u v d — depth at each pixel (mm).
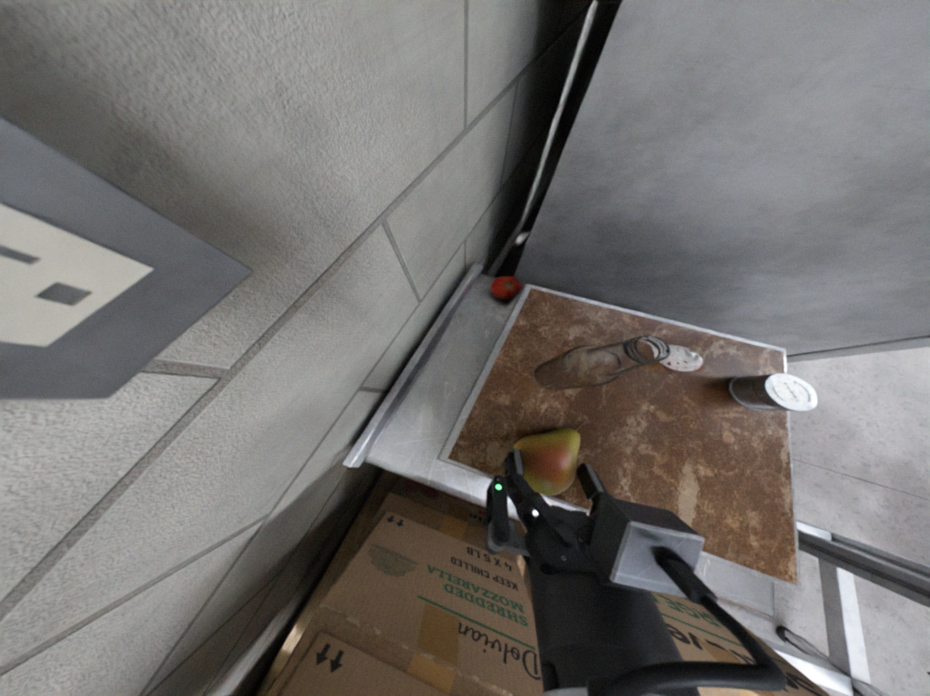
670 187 332
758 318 523
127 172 86
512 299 540
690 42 215
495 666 266
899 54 191
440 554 421
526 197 932
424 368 470
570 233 462
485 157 377
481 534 489
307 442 286
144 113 83
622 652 116
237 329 147
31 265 52
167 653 231
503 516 188
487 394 353
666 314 613
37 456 97
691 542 127
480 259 693
